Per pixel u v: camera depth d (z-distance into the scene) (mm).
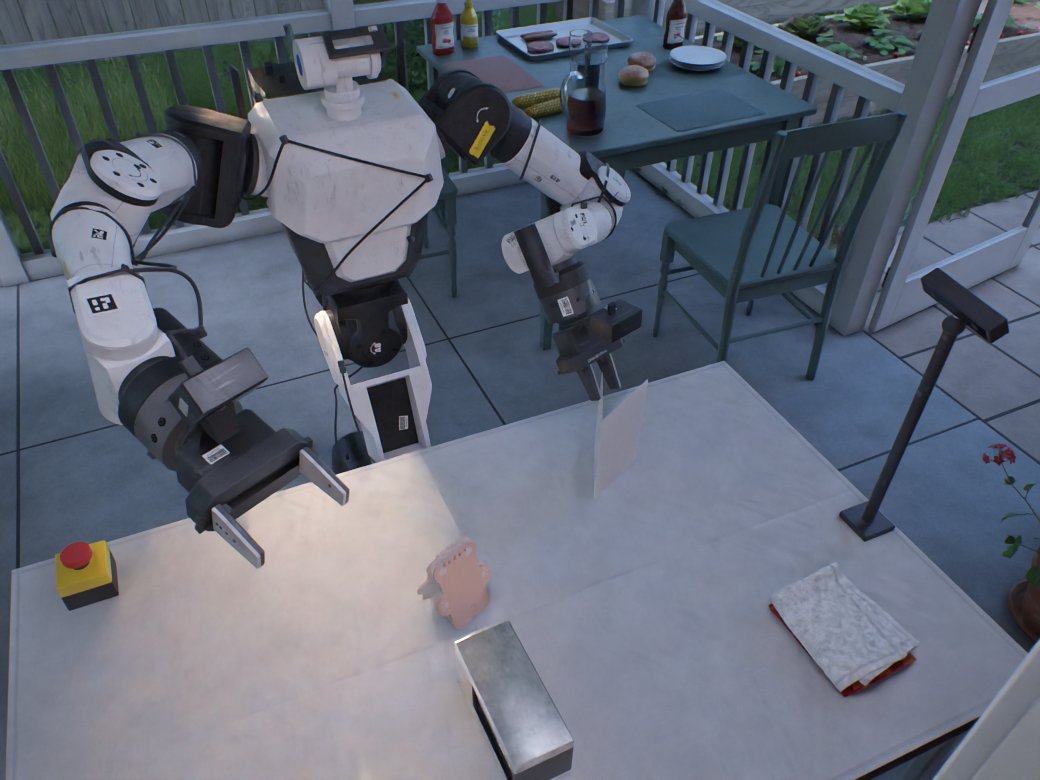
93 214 877
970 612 1185
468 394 2761
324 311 1505
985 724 317
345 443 2073
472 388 2785
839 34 4835
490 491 1359
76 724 1051
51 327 3040
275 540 1279
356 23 3195
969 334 3033
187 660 1120
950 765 341
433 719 1057
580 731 1046
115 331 749
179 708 1068
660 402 1532
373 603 1191
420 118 1231
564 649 1135
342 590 1208
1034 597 2028
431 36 3385
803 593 1151
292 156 1169
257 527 1298
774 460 1417
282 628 1159
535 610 1183
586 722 1055
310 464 754
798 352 2945
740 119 2653
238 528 692
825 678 1104
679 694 1085
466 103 1273
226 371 676
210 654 1127
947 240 3551
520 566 1242
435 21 3025
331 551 1263
